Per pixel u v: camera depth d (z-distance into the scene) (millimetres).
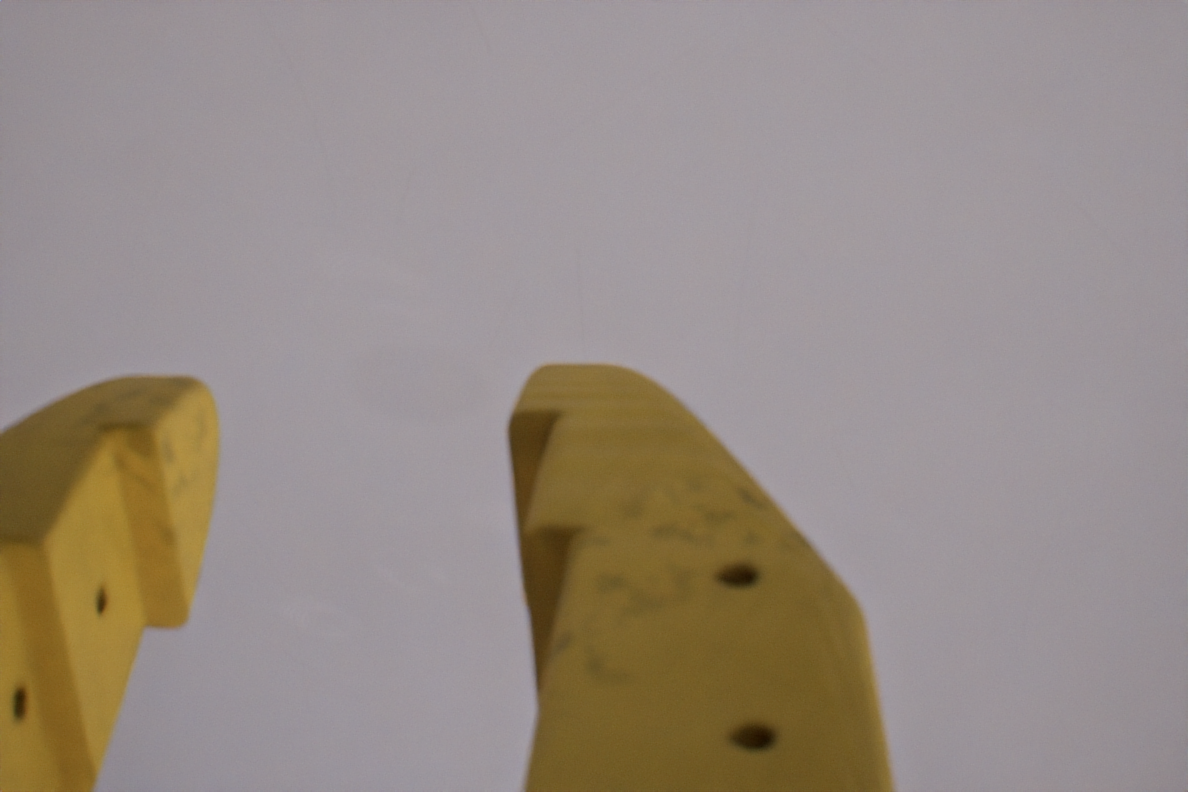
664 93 192
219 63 191
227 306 216
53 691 108
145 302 216
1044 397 221
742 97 192
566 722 91
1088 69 187
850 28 185
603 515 103
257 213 206
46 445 112
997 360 217
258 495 240
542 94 192
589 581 99
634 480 106
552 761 89
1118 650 256
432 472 236
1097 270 206
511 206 204
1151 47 185
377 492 239
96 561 111
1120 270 206
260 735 280
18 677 106
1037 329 213
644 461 107
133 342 221
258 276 213
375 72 191
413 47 189
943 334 214
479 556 247
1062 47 186
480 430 230
